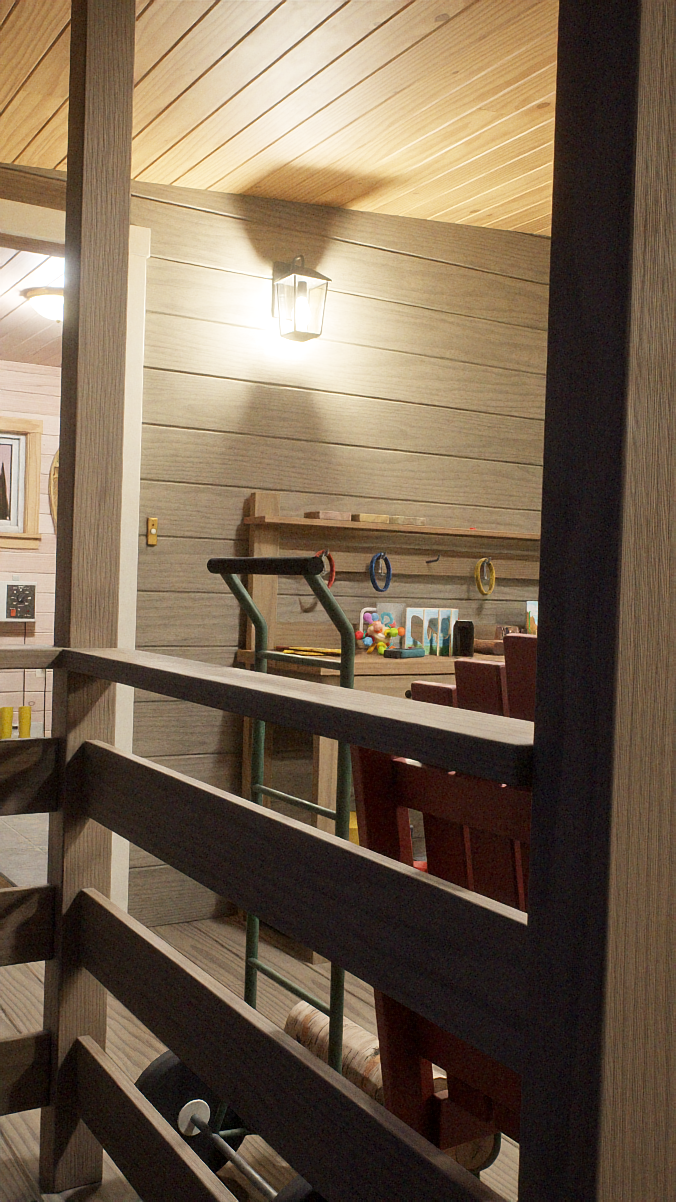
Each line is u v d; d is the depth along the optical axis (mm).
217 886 1483
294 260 3610
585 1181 842
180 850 1591
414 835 3985
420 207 3787
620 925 836
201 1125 1952
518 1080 1316
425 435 3958
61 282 4890
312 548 3679
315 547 3685
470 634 3452
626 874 837
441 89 2789
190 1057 1548
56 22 2353
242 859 1421
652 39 826
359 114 2933
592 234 855
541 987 888
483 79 2738
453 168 3404
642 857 845
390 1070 1460
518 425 4170
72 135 1979
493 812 1287
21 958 1951
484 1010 1000
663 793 855
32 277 4823
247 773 3561
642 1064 852
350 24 2416
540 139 3174
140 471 3425
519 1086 1316
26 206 3190
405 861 1463
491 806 1289
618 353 829
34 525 6795
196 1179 1523
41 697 6864
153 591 3463
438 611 3564
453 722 1030
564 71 885
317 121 2970
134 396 3372
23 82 2658
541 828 891
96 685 1971
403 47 2541
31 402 6780
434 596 3998
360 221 3796
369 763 1426
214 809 1496
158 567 3464
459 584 4053
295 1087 1293
